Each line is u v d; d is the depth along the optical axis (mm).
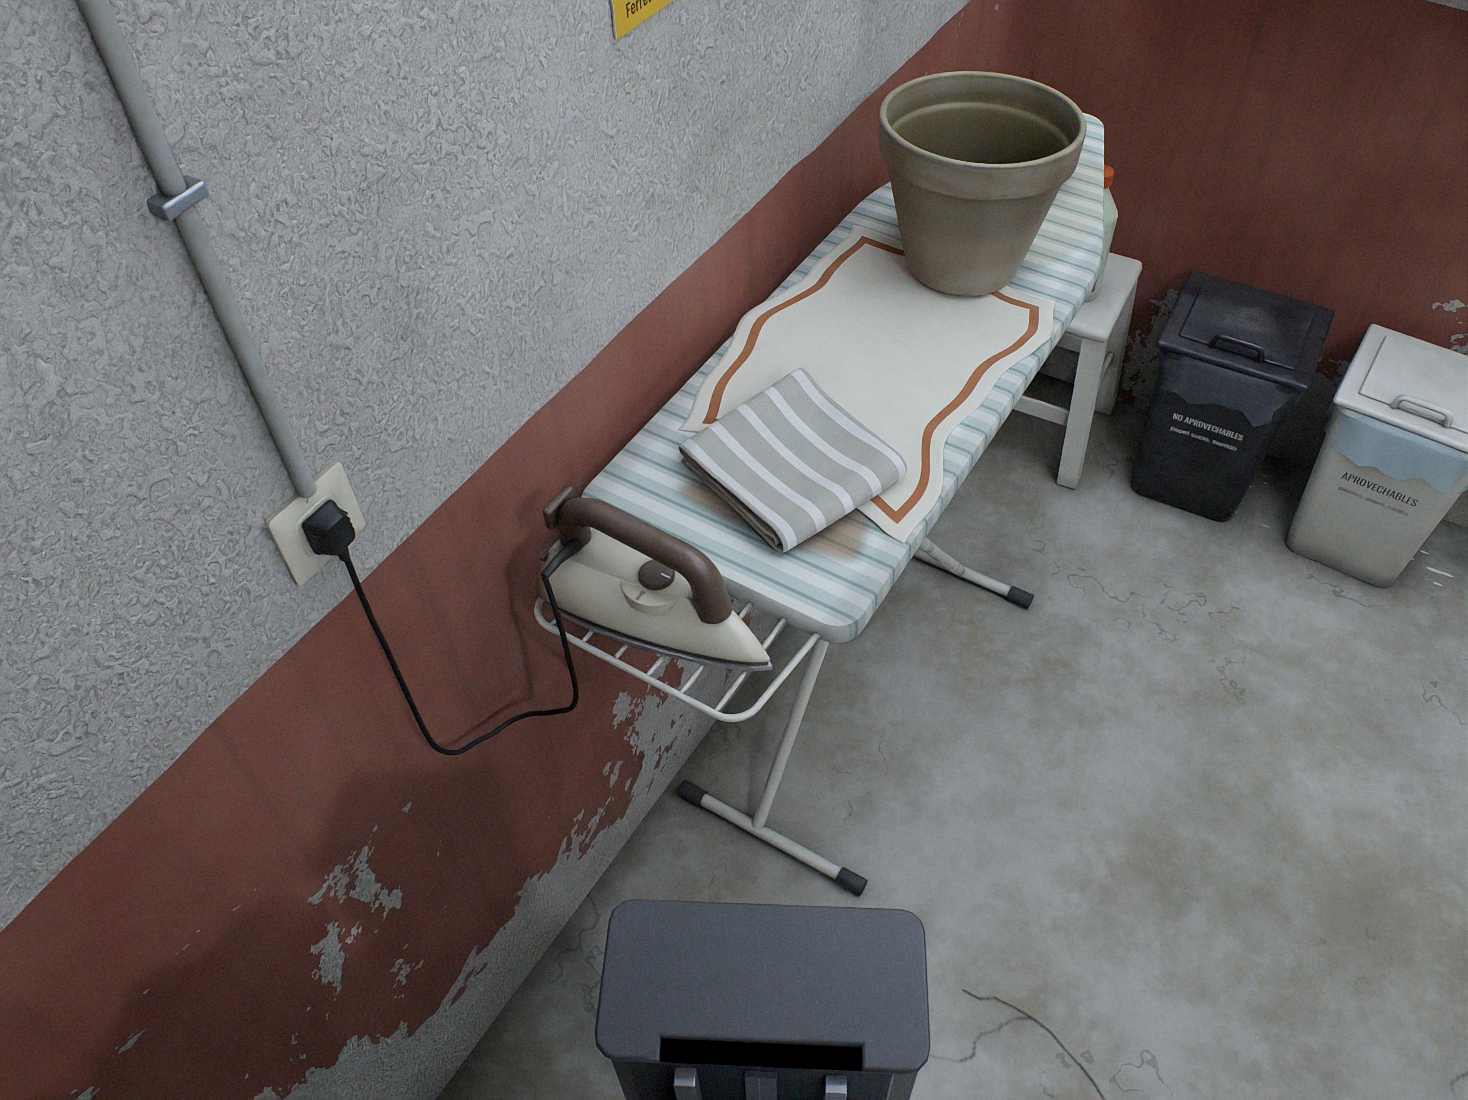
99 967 993
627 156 1196
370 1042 1474
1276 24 1933
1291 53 1950
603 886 1931
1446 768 2019
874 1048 575
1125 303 2369
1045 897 1895
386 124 902
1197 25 2003
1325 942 1830
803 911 622
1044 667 2183
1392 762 2031
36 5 643
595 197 1176
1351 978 1791
